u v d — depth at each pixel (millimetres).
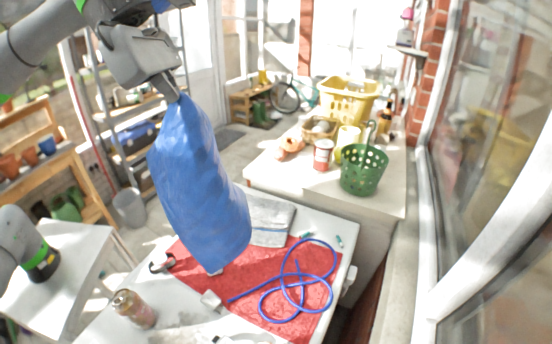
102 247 579
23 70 227
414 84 1186
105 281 1199
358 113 1077
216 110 3164
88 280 486
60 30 237
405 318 404
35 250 399
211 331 415
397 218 658
